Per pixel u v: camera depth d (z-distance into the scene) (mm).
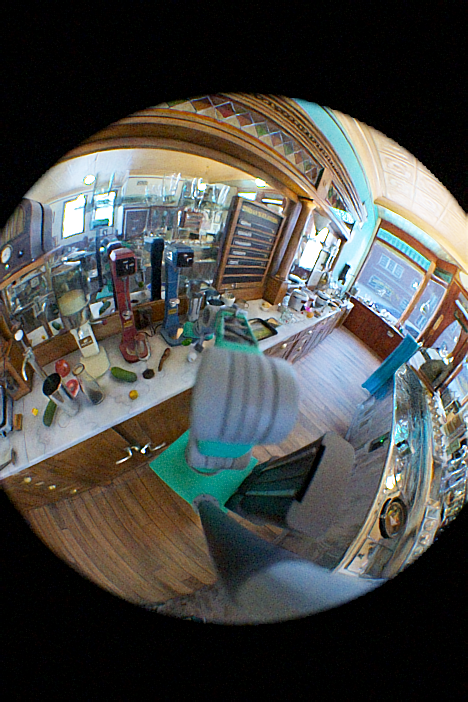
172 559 482
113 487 788
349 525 439
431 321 2027
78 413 422
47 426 299
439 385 1039
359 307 3748
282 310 1392
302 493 293
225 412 128
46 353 445
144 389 602
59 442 306
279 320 1295
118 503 707
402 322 3063
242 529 97
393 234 2242
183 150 256
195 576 386
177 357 768
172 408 759
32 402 317
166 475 432
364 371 2865
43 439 265
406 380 1396
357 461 1005
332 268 2002
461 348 1325
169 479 425
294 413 133
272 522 187
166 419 790
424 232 1015
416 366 1375
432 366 1124
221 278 1011
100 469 606
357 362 3031
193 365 759
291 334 1201
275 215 872
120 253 374
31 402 313
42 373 359
